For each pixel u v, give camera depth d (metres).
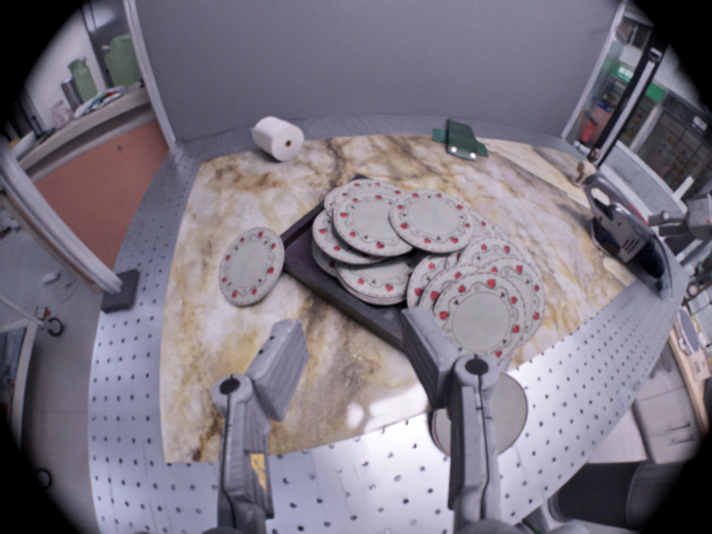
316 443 0.184
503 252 0.229
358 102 0.580
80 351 0.745
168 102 0.399
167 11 0.227
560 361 0.238
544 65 0.523
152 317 0.239
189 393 0.194
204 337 0.231
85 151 0.417
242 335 0.238
